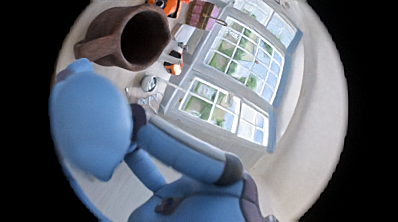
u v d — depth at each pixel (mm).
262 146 961
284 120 935
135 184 423
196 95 1026
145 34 115
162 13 68
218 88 1154
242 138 1010
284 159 782
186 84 1018
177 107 906
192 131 859
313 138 408
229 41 1086
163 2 106
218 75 1150
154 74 419
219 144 889
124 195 263
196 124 862
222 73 1193
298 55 704
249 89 1229
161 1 101
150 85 365
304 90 683
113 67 157
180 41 483
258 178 999
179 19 305
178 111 893
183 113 898
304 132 613
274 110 1181
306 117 645
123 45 125
